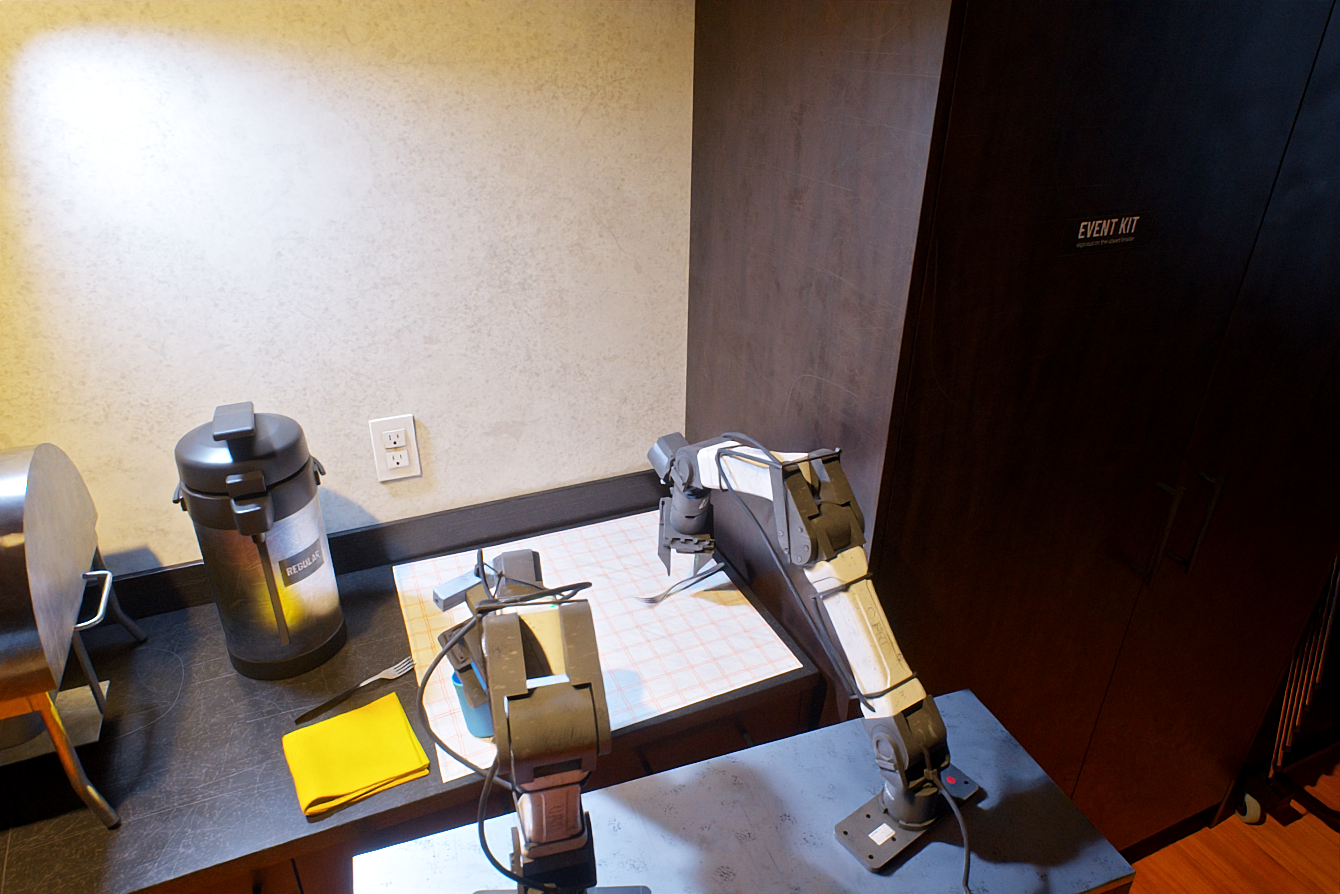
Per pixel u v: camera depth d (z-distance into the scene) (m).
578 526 1.641
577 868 0.899
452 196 1.309
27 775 1.100
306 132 1.192
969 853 0.956
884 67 0.955
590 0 1.270
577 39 1.286
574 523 1.648
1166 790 1.905
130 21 1.062
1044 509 1.271
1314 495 1.598
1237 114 1.080
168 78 1.102
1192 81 1.025
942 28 0.864
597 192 1.400
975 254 1.001
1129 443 1.287
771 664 1.308
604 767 1.214
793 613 1.390
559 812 0.772
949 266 0.993
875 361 1.066
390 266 1.316
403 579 1.481
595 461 1.624
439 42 1.212
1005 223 1.000
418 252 1.324
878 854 0.997
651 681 1.271
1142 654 1.588
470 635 1.056
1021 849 1.018
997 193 0.976
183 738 1.159
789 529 1.047
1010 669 1.422
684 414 1.662
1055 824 1.050
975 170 0.949
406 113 1.234
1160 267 1.145
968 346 1.061
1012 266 1.034
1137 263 1.123
